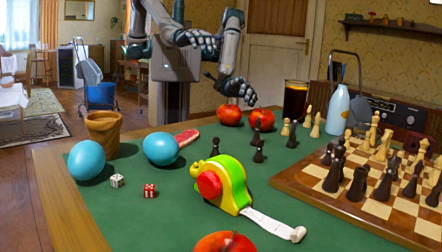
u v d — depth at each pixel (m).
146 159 0.462
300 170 0.431
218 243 0.205
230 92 0.818
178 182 0.395
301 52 2.552
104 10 5.783
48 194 0.316
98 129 0.405
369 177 0.409
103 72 5.817
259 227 0.302
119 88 4.915
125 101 3.916
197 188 0.371
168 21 0.888
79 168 0.334
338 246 0.265
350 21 1.943
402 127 1.523
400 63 1.814
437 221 0.272
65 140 2.260
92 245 0.243
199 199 0.354
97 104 2.916
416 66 1.713
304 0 2.364
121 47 5.227
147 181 0.388
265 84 2.966
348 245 0.265
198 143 0.557
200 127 0.662
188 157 0.486
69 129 2.550
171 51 1.225
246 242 0.203
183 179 0.405
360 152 0.523
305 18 2.403
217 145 0.479
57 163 0.406
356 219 0.299
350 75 2.184
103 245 0.246
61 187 0.339
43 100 3.632
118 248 0.246
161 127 0.641
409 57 1.746
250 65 3.102
